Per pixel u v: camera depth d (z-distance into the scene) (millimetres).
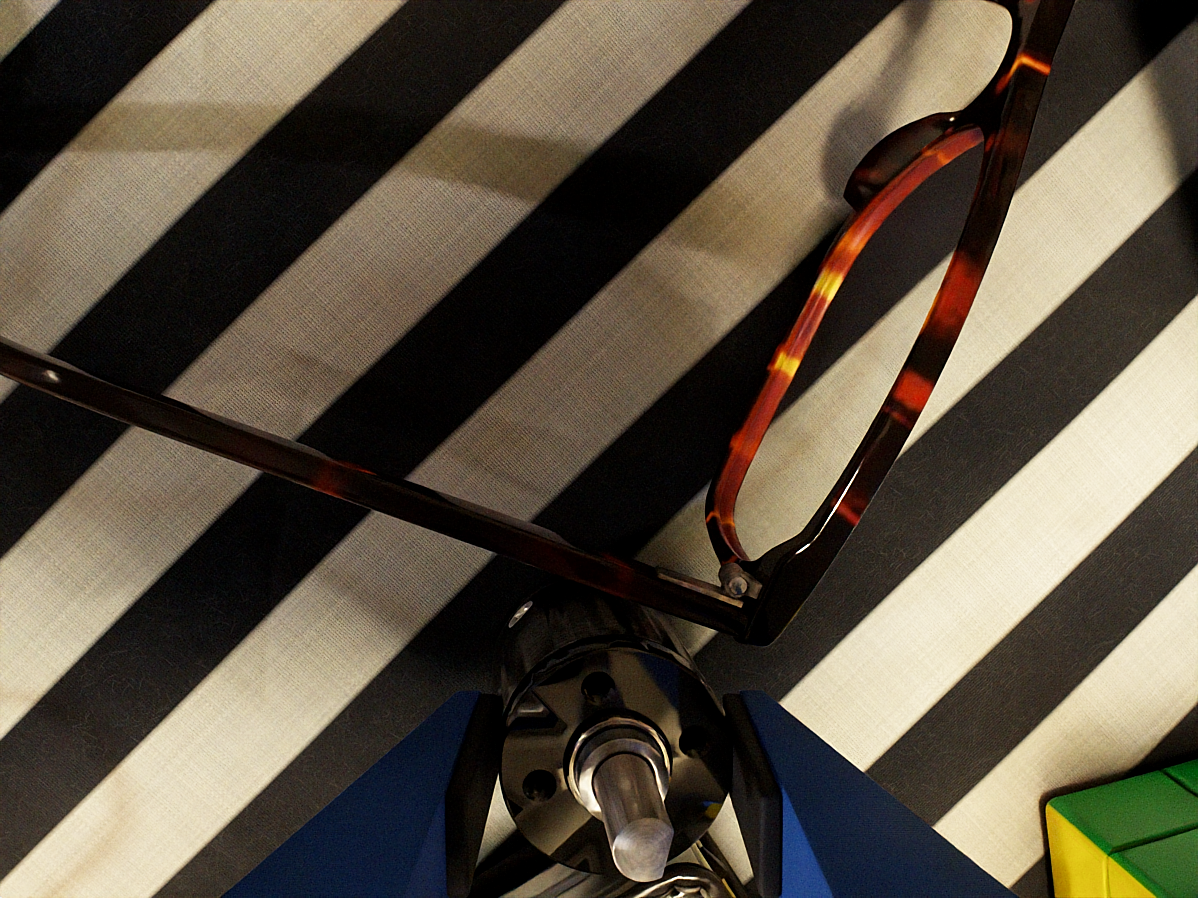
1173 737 172
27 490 151
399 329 153
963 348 162
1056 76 158
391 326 153
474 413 156
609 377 157
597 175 153
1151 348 164
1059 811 165
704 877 136
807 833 94
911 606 166
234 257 150
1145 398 165
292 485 155
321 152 149
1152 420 166
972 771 169
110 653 155
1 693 155
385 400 154
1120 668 170
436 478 157
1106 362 164
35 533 152
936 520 164
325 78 148
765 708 129
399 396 154
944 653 167
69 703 156
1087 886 158
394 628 159
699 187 155
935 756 169
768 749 115
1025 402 164
